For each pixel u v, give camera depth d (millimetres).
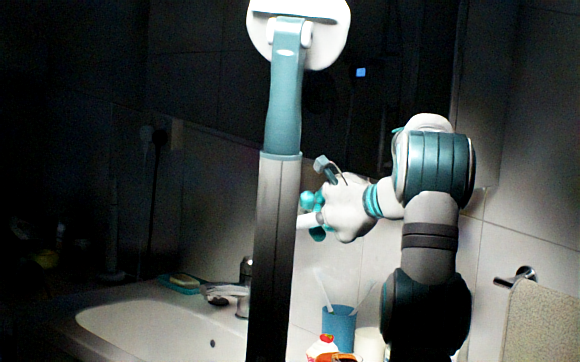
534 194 2414
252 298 1702
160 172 3246
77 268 3357
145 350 3019
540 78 2377
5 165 3786
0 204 3830
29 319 2865
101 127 3413
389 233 2694
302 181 2870
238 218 3043
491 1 2340
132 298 3015
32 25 3605
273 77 1633
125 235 3383
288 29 1616
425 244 1735
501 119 2432
